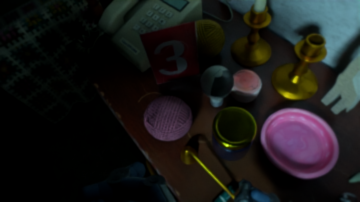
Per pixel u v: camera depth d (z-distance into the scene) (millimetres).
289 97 455
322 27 458
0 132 1399
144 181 177
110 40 570
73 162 1240
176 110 383
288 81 461
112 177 187
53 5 924
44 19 876
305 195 369
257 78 448
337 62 480
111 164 1208
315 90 455
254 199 285
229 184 392
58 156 1269
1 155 1317
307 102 450
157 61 450
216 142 371
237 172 400
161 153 435
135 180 180
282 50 523
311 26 477
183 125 389
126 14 595
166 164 423
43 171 1235
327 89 459
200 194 390
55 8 912
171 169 417
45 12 878
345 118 425
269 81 486
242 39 539
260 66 508
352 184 369
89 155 1249
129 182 179
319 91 459
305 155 392
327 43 472
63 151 1281
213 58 536
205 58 520
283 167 366
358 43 422
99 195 175
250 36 484
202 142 436
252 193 287
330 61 492
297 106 449
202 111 469
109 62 571
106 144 1270
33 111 1121
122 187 178
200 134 445
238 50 523
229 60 527
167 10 537
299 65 427
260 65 509
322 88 462
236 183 391
